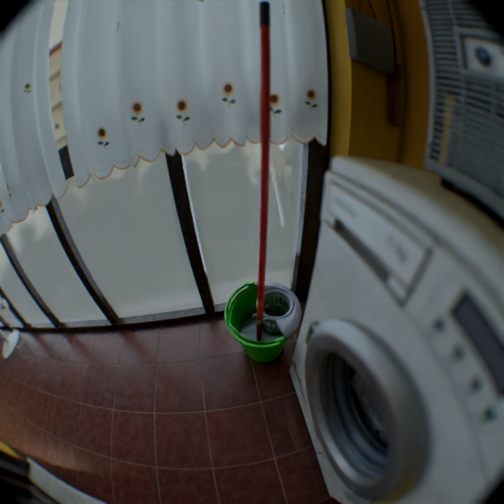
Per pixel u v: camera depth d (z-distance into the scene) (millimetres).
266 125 354
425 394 122
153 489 338
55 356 729
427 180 215
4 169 214
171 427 587
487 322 59
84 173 430
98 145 369
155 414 623
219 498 354
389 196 179
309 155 664
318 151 659
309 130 523
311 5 231
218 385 759
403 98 431
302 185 773
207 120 480
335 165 273
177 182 632
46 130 270
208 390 739
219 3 213
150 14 206
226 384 763
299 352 607
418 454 84
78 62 195
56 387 570
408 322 167
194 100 412
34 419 324
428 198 134
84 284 761
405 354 168
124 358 832
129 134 387
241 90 410
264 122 351
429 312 131
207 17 263
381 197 202
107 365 780
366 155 572
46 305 797
